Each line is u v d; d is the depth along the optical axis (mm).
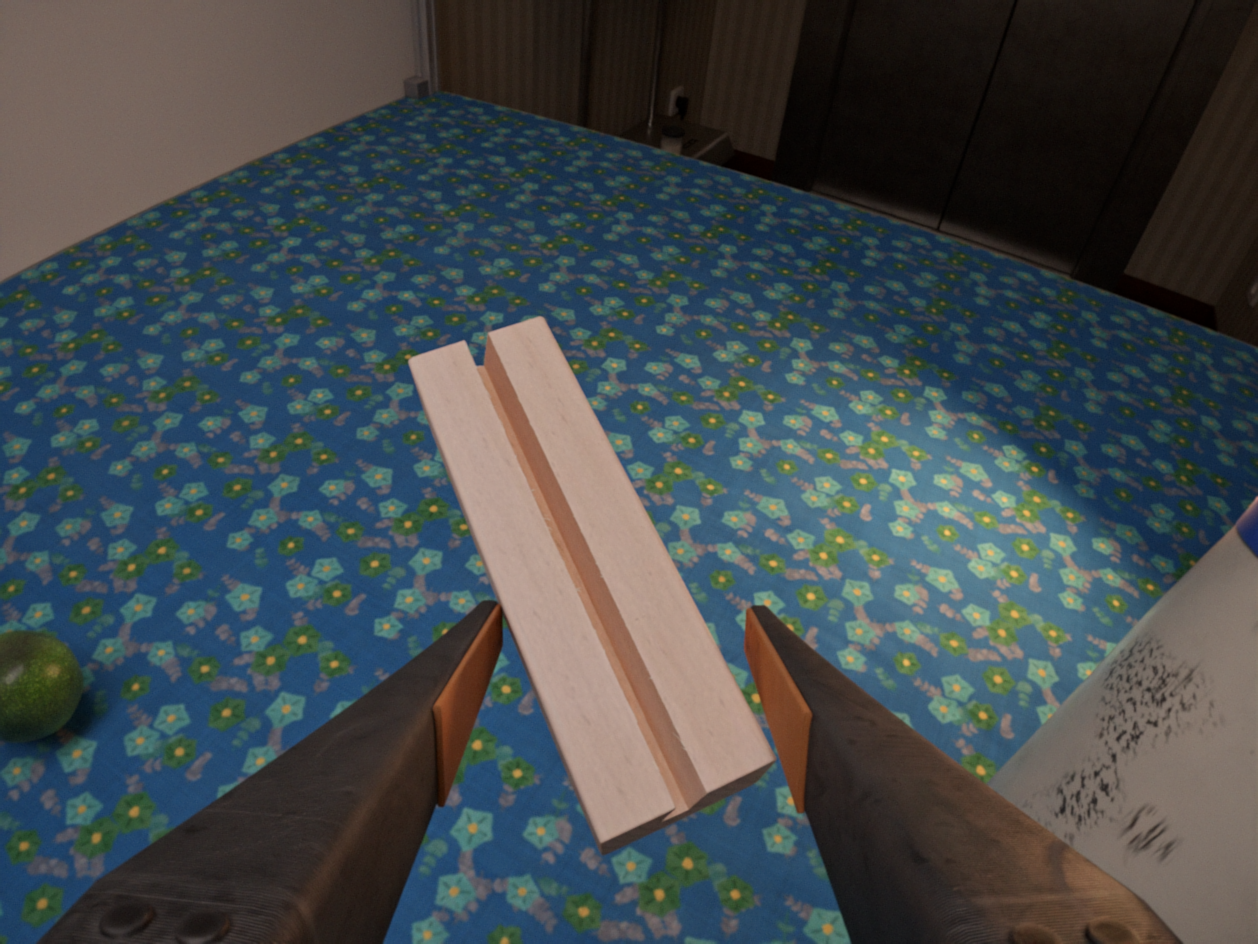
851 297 881
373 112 1172
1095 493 678
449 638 144
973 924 64
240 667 488
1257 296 1929
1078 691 185
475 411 184
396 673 125
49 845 394
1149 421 765
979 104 2344
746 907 411
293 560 553
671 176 1076
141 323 741
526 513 170
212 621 510
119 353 705
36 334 717
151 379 682
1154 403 789
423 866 413
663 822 150
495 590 169
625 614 158
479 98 1610
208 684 477
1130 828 142
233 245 858
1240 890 122
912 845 77
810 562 593
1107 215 2274
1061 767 167
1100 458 714
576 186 1027
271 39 964
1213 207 2119
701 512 621
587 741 145
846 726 107
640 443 673
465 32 1484
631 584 162
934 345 825
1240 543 153
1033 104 2268
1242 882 122
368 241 883
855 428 713
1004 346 838
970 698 517
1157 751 144
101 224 861
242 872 69
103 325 734
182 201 927
